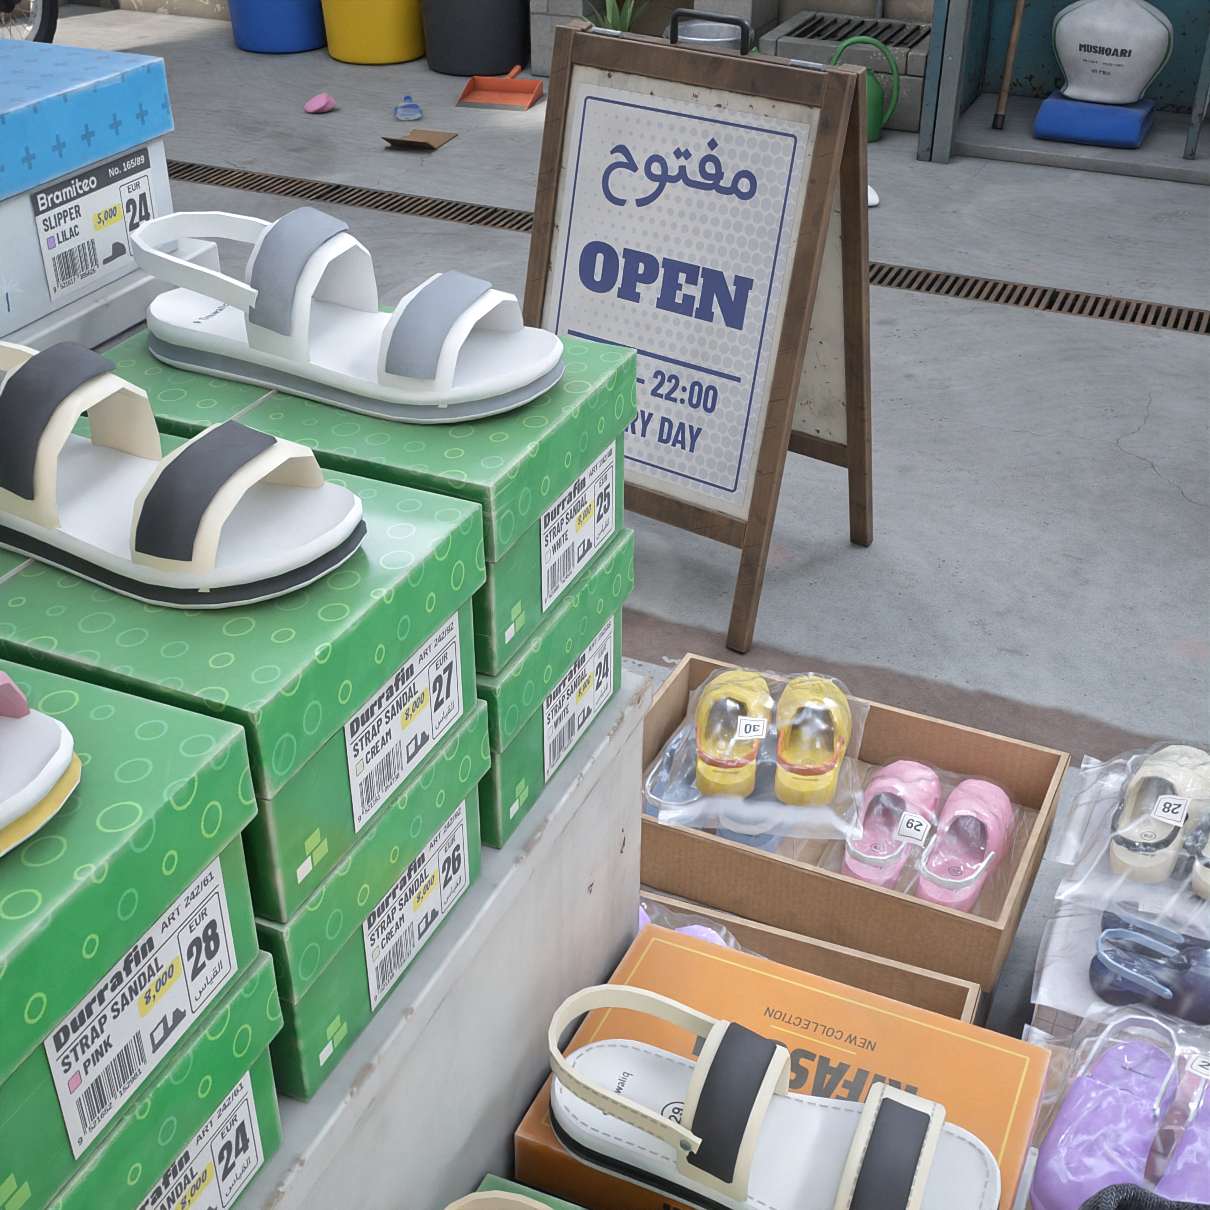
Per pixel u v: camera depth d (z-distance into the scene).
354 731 0.493
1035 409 3.201
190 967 0.434
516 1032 0.685
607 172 2.381
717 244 2.303
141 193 0.679
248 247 4.008
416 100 5.226
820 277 2.413
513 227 4.148
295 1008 0.504
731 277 2.302
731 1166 0.638
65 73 0.643
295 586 0.475
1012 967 1.878
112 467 0.522
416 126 4.961
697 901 1.653
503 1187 0.674
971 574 2.649
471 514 0.529
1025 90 5.125
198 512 0.462
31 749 0.395
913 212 4.257
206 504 0.464
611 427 0.638
